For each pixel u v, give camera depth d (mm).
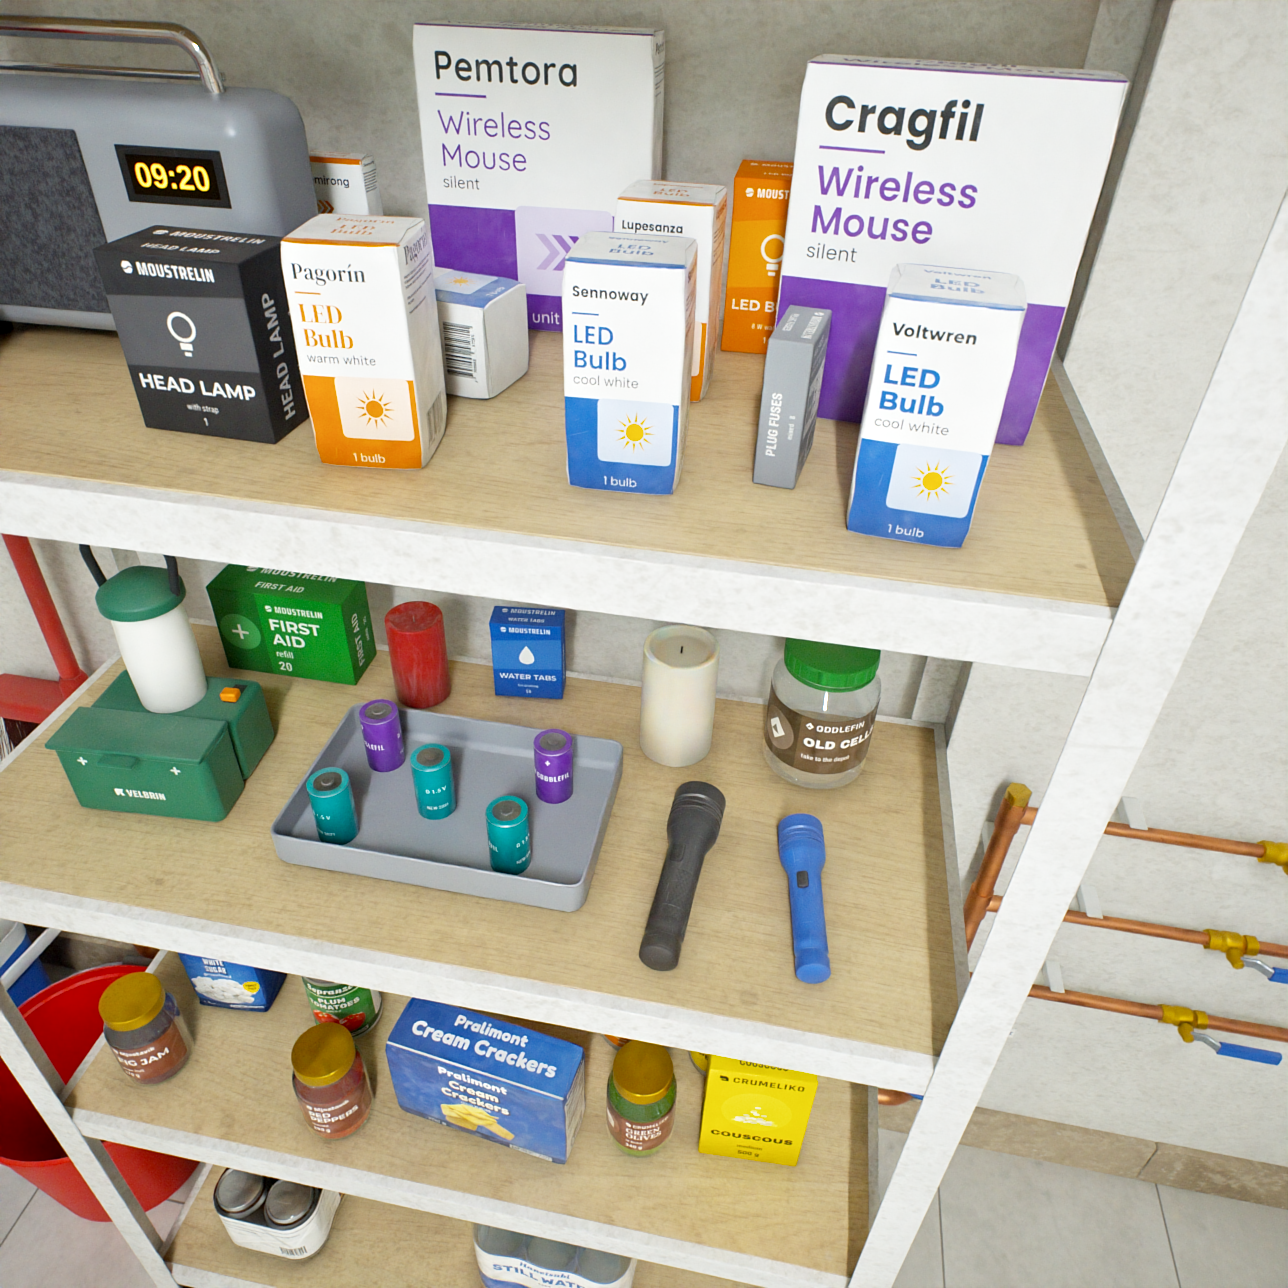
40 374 619
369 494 503
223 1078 1029
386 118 791
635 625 1048
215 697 839
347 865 767
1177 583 412
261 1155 968
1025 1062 1374
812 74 495
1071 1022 1303
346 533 483
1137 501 861
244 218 584
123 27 565
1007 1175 1475
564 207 657
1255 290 341
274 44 774
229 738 813
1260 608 899
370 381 495
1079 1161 1475
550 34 599
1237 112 682
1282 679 939
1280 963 1164
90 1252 1356
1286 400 361
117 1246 1362
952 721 917
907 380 432
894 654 1006
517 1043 937
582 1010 696
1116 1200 1450
